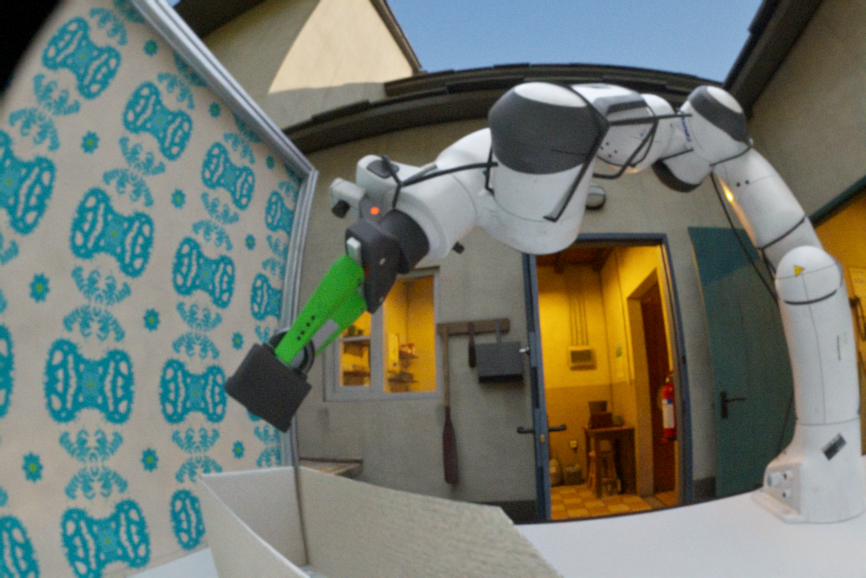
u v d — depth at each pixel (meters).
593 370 4.476
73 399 0.162
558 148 0.237
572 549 0.433
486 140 0.334
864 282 1.927
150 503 0.253
